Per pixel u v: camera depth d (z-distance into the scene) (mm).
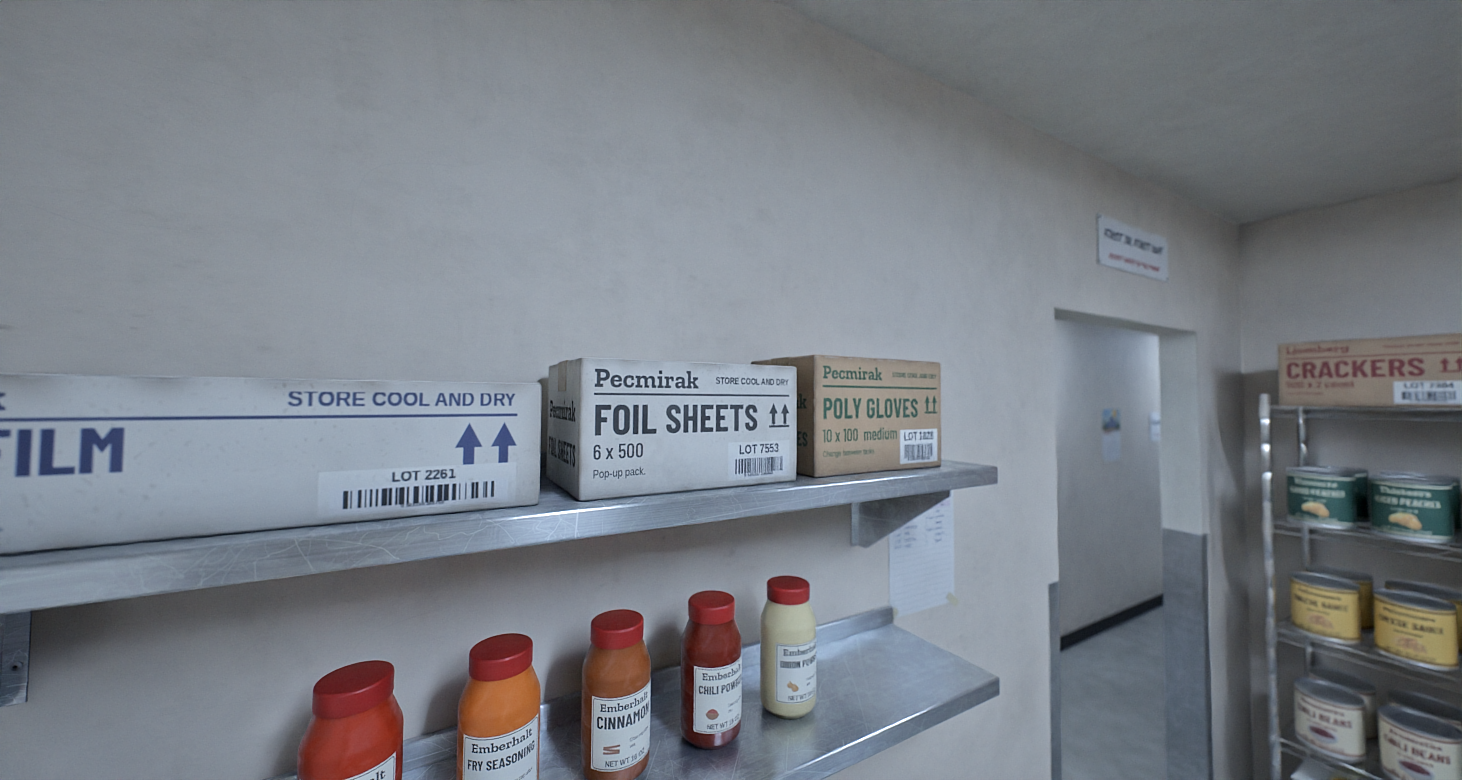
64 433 376
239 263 587
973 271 1271
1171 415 2013
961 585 1216
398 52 671
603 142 806
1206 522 1953
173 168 562
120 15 545
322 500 449
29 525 366
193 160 570
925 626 1150
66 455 376
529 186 748
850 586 1041
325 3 633
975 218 1281
